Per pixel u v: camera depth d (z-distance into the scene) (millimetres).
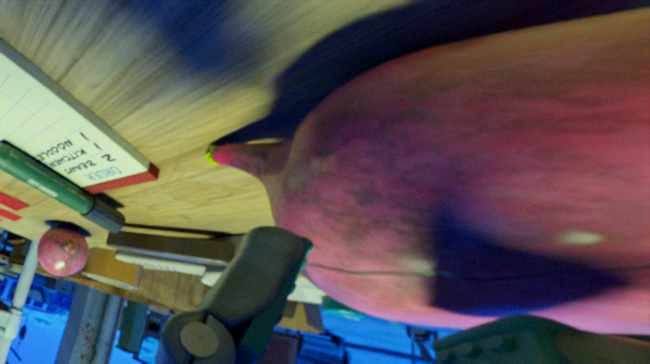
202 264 223
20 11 87
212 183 147
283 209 68
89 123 124
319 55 65
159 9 72
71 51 96
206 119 105
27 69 106
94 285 980
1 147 162
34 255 696
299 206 61
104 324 1363
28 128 145
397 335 3180
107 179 172
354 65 63
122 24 80
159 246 231
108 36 85
